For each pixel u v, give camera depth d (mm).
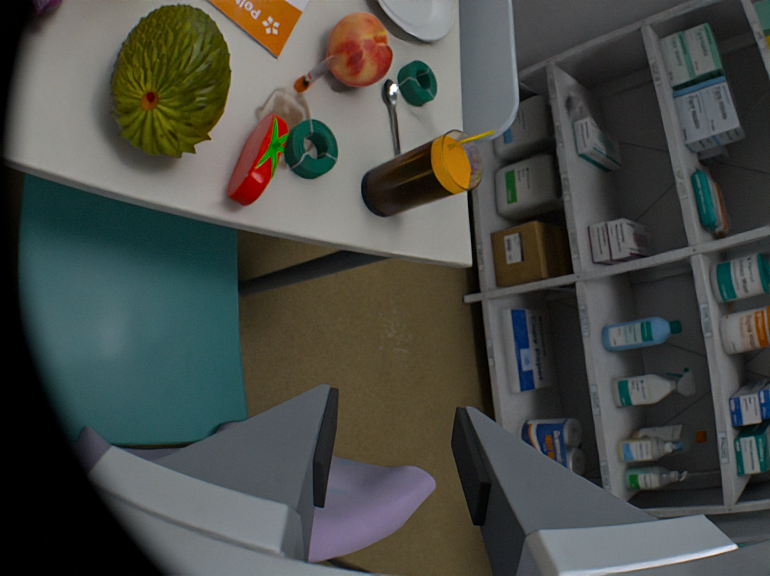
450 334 1675
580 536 53
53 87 255
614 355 1602
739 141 1818
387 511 380
